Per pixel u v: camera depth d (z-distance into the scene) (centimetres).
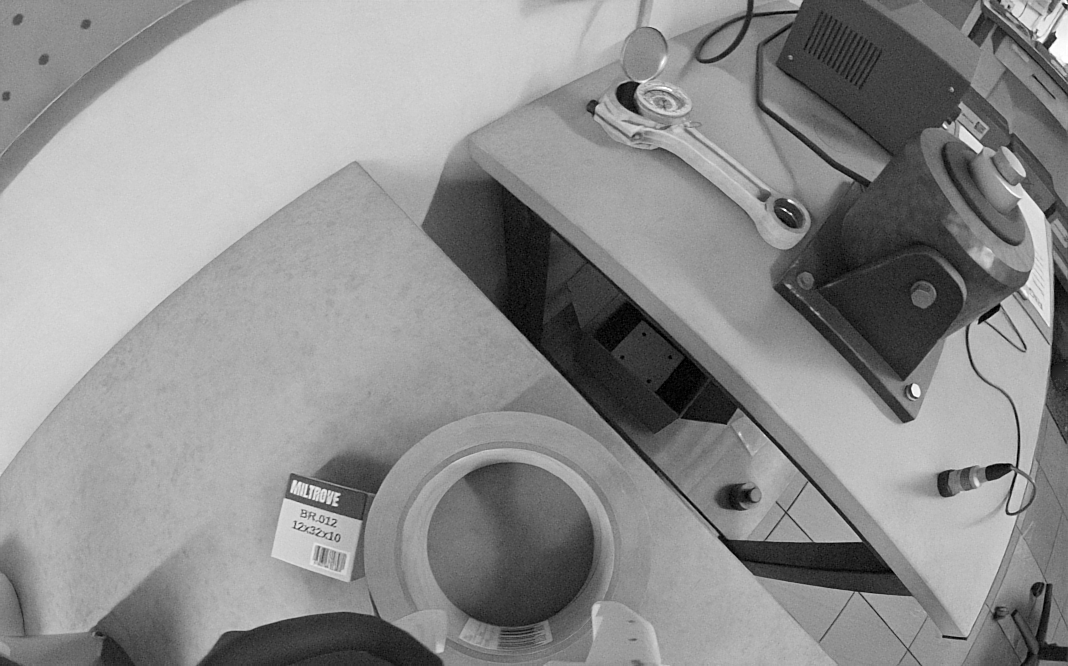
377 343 23.2
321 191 28.3
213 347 23.3
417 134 33.7
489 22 29.3
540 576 18.1
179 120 19.1
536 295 59.1
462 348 23.0
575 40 36.9
